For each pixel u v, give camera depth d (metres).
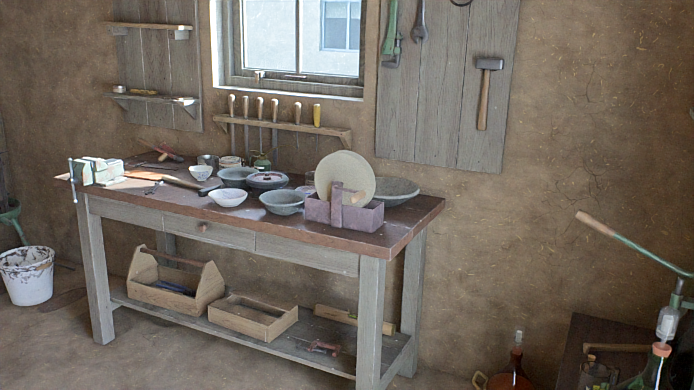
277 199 2.146
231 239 2.173
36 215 3.627
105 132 3.141
